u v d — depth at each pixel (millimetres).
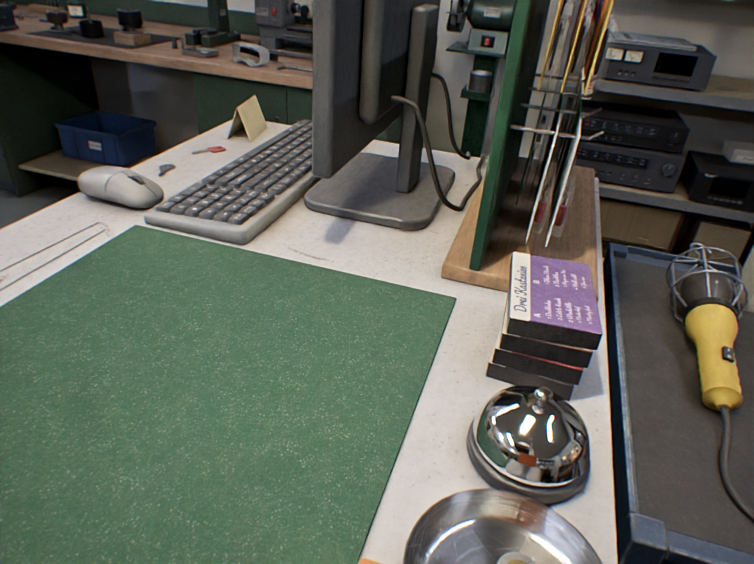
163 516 335
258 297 540
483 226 555
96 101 3171
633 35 2036
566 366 436
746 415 597
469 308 555
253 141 935
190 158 848
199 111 2250
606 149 2105
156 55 2169
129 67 3025
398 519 348
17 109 2712
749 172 2040
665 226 2191
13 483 347
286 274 579
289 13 2318
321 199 719
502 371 459
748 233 2092
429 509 321
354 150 627
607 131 2085
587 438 372
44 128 2882
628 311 755
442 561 314
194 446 382
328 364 464
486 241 581
